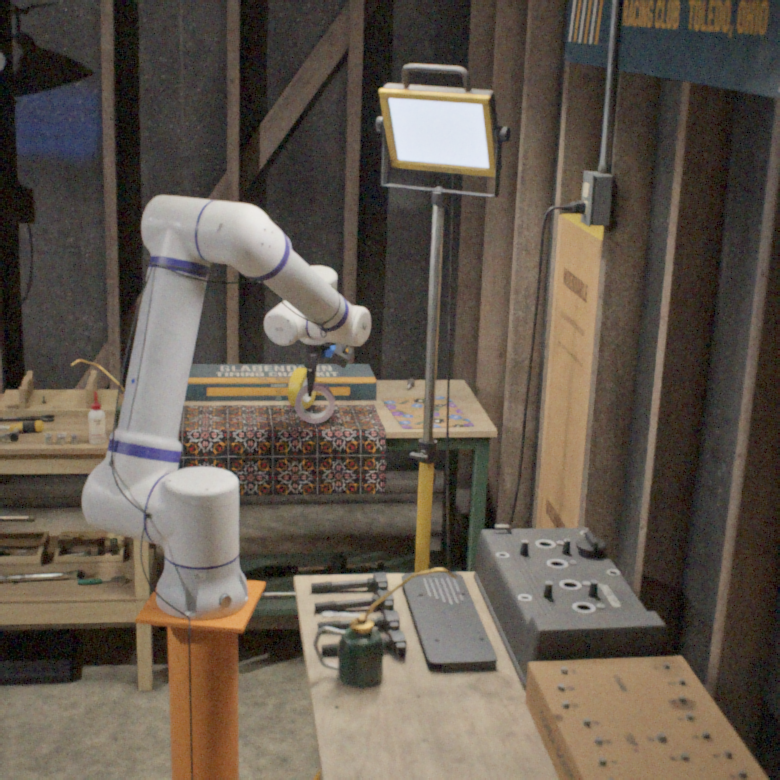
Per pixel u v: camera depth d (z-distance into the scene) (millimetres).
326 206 4436
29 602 3554
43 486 4474
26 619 3568
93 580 3657
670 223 2333
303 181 4401
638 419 2791
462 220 4327
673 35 2301
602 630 2169
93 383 3754
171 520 2657
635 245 2728
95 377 3826
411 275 4549
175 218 2741
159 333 2735
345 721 2083
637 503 2797
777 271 1922
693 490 2463
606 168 2679
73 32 4154
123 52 4194
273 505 4594
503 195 3900
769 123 2110
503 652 2329
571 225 2997
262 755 3387
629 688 2063
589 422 2854
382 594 2470
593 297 2821
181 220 2734
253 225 2691
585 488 2887
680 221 2302
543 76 3407
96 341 4466
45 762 3307
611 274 2740
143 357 2739
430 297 2802
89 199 4319
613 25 2599
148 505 2682
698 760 1864
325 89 4320
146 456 2716
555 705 2004
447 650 2288
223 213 2704
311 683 2197
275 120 4305
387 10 4268
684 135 2259
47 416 3647
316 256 4483
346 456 3515
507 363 3655
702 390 2405
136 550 3551
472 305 4413
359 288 4538
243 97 4290
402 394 3869
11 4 4101
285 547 4242
